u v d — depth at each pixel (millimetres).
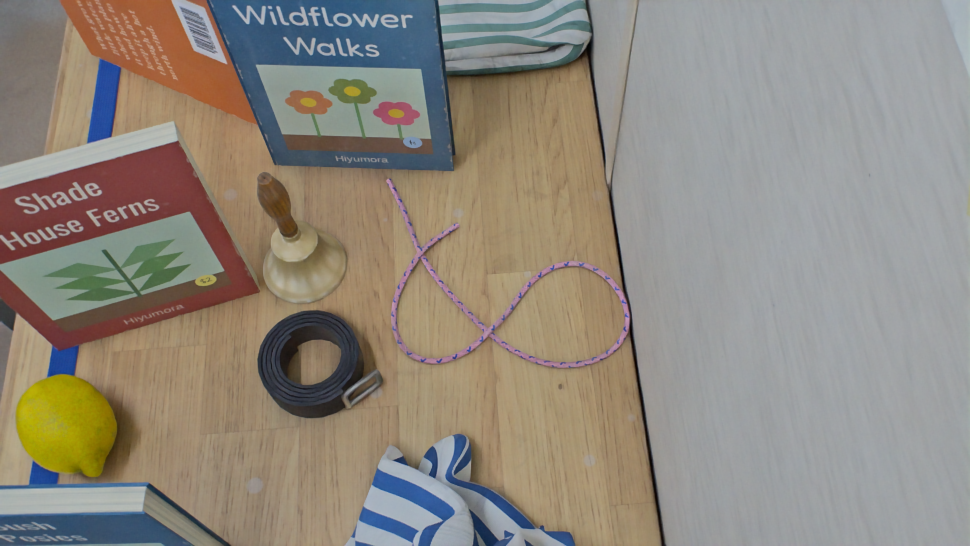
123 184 718
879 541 344
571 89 1020
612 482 823
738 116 484
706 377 603
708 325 586
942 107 273
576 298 905
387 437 848
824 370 387
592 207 951
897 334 315
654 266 757
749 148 469
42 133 2007
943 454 289
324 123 914
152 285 848
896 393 320
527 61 1019
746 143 474
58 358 891
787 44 401
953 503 285
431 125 907
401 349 886
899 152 303
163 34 936
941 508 293
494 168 976
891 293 318
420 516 771
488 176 972
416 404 861
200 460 843
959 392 276
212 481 834
